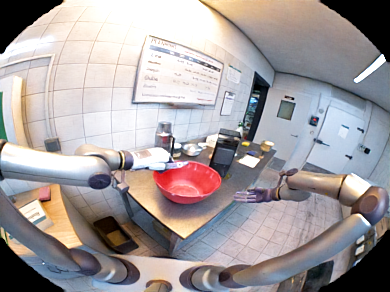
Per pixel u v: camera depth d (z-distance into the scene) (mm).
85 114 525
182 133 1120
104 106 581
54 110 391
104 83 514
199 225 458
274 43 1008
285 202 1640
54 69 283
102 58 422
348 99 1348
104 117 611
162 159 359
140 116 772
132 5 239
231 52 1022
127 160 301
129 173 739
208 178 668
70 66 335
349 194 118
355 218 69
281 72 2153
